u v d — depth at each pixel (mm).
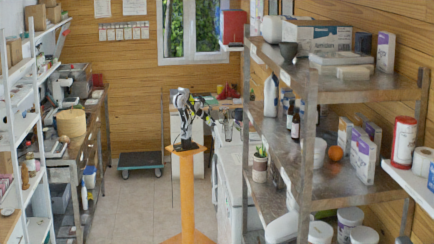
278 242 1861
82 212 3949
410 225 1552
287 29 1954
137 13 5031
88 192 4247
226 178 2976
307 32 1850
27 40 3304
